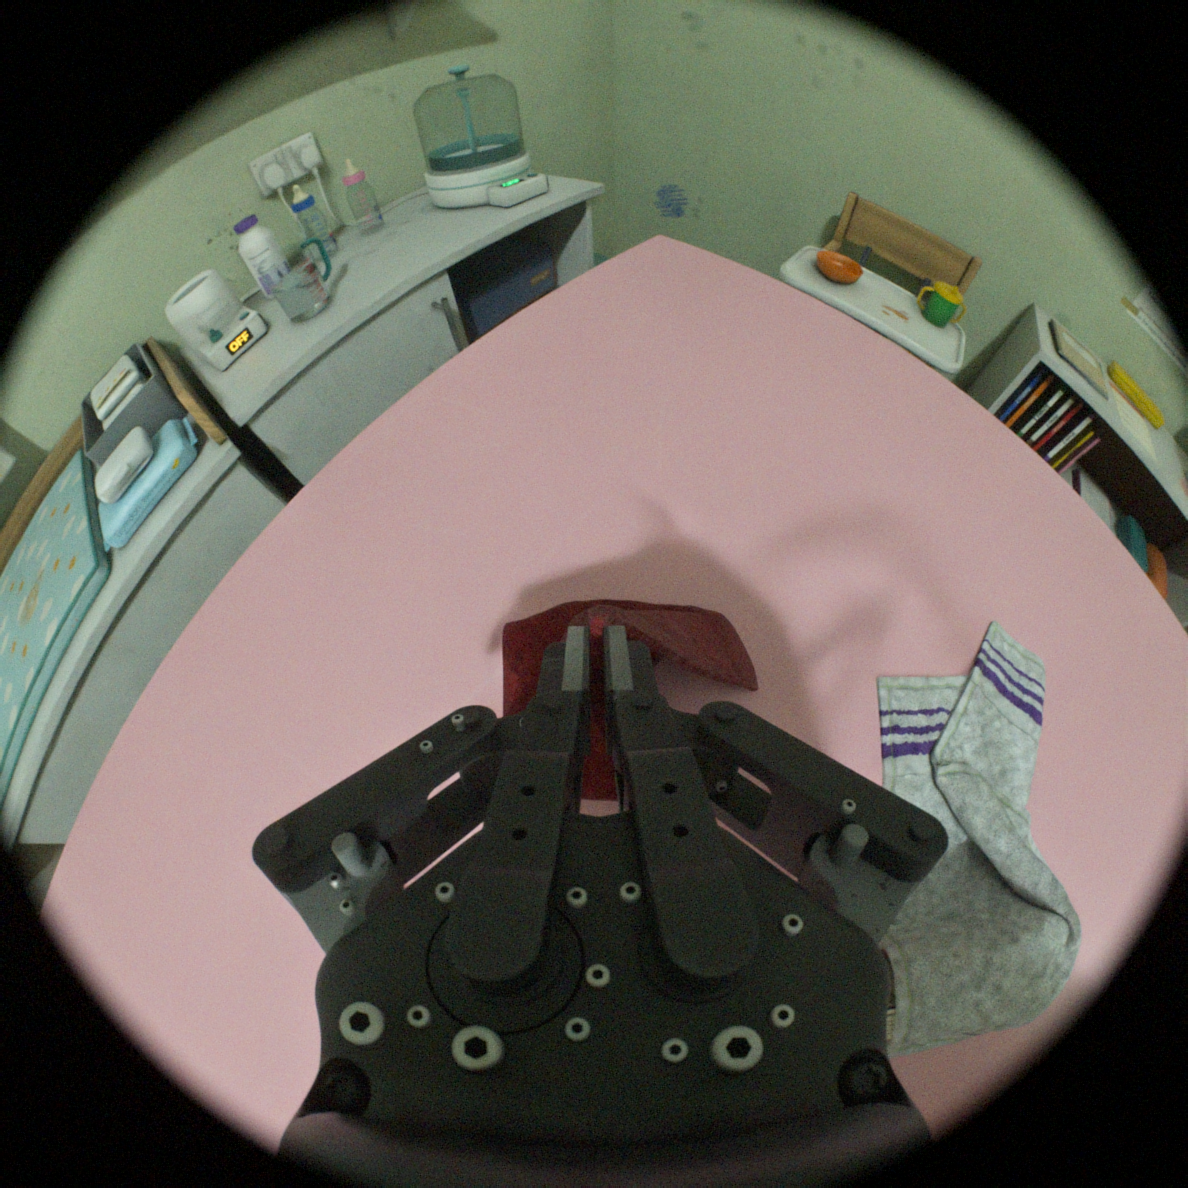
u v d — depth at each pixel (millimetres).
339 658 308
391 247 596
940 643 297
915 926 205
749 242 1119
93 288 329
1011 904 168
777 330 430
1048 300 597
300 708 294
